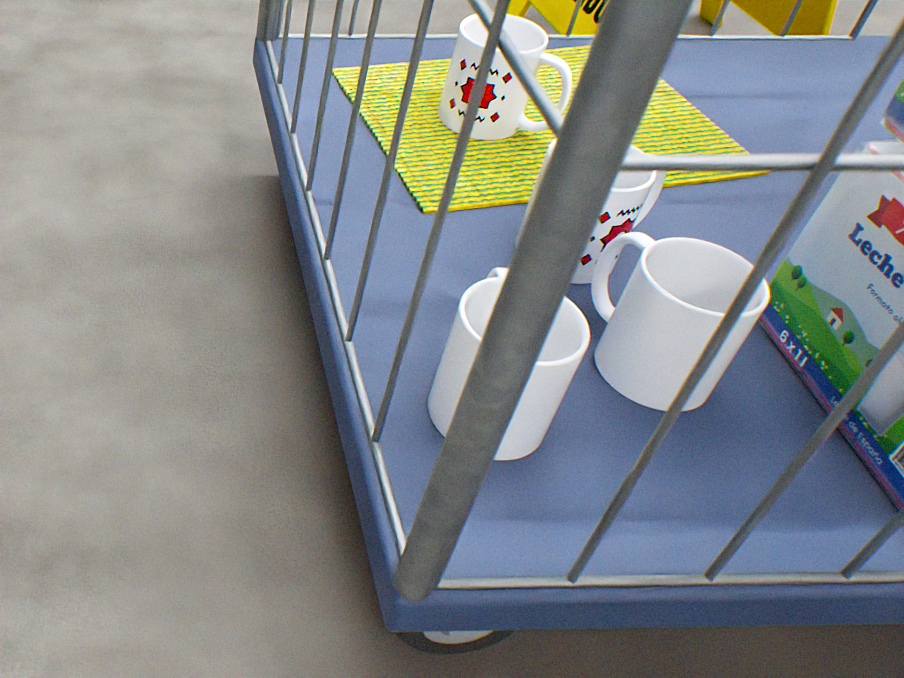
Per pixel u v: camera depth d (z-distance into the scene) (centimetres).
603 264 72.2
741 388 69.4
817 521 60.9
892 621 59.2
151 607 73.7
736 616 58.3
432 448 64.8
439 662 70.7
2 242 106.7
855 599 57.3
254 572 76.1
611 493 62.2
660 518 60.8
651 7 31.0
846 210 65.3
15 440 85.7
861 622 59.2
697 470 63.7
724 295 67.4
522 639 72.2
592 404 68.0
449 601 56.5
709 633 72.8
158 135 123.5
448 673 70.1
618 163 36.0
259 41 108.3
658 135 94.0
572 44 108.8
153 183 115.6
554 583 56.9
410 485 62.5
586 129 34.3
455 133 93.7
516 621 58.0
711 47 108.8
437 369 66.0
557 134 38.9
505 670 70.4
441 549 52.4
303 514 80.3
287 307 99.5
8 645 71.2
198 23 147.3
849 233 65.0
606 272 72.7
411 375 69.8
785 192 87.8
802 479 63.3
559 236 37.5
